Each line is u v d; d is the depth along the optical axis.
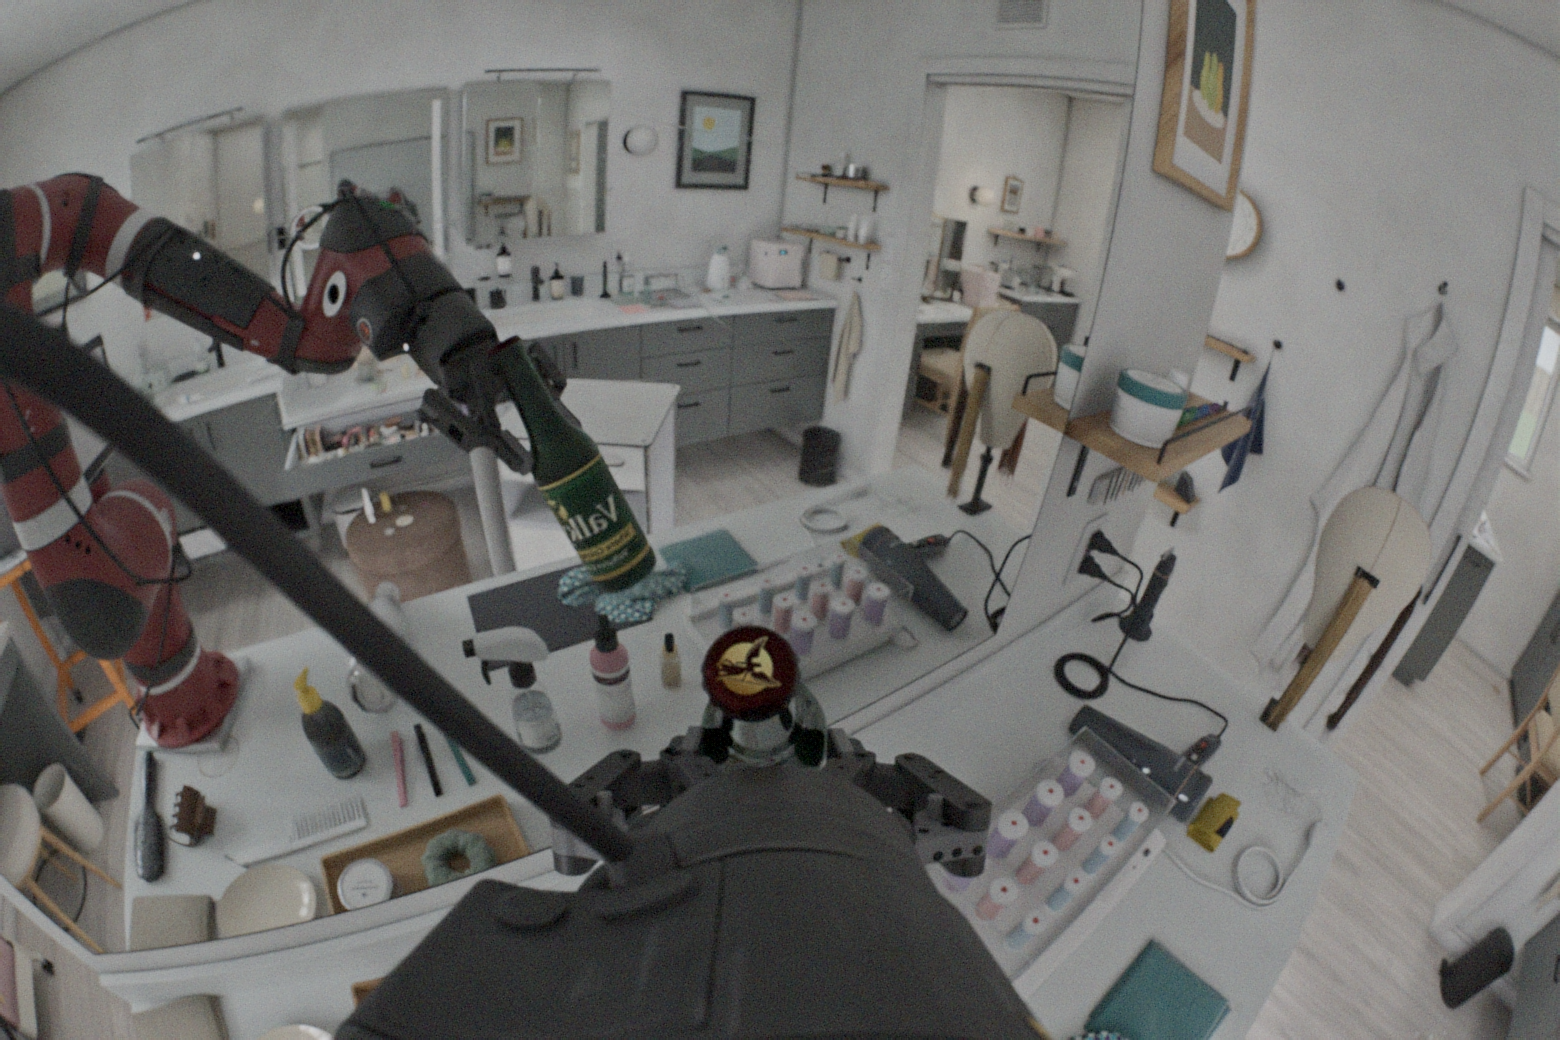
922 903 0.080
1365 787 1.513
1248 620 1.605
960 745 0.793
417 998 0.051
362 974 0.411
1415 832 1.264
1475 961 0.587
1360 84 0.830
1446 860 1.099
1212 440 0.685
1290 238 1.214
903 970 0.058
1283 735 0.786
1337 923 1.075
